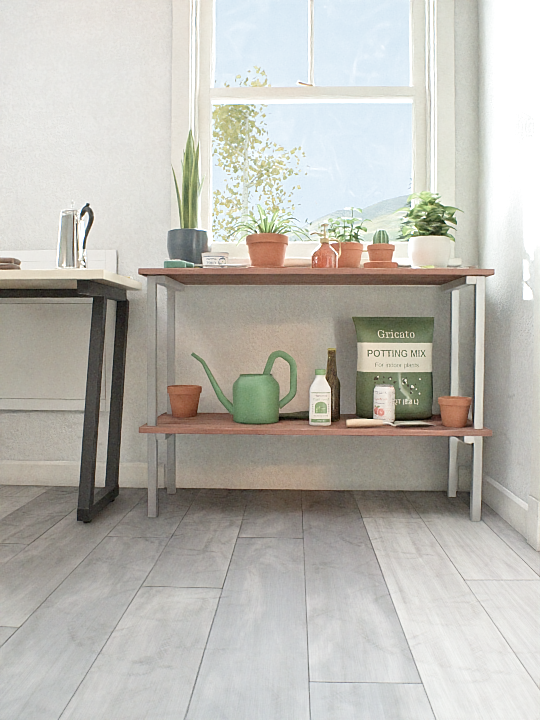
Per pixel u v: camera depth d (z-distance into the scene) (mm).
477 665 991
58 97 2164
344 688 928
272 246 1915
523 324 1697
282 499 2043
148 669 980
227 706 881
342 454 2168
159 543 1598
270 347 2165
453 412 1796
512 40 1760
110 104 2158
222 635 1099
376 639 1084
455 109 2113
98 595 1266
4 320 2180
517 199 1741
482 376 1777
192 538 1639
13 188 2181
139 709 870
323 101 2251
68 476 2199
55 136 2169
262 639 1086
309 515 1858
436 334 2142
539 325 1542
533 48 1602
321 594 1281
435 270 1742
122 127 2159
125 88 2154
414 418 1945
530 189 1641
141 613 1185
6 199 2184
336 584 1333
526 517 1633
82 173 2170
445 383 2146
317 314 2155
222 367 2174
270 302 2160
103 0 2146
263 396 1859
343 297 2150
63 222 1803
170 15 2139
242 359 2171
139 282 2103
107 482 2004
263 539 1636
